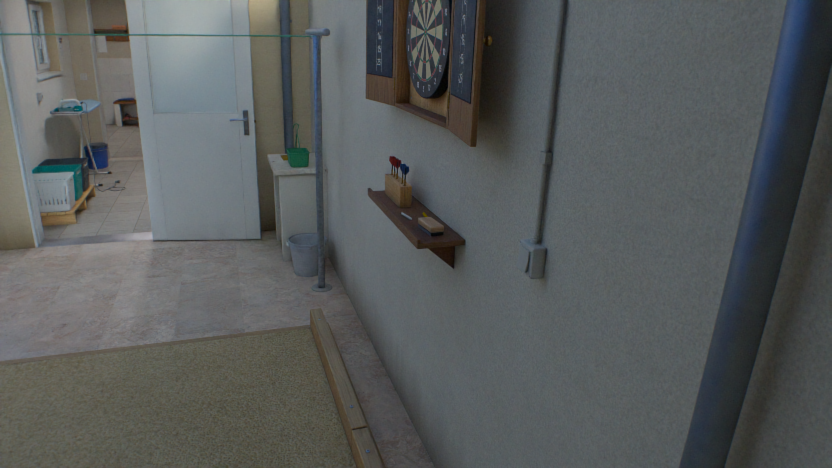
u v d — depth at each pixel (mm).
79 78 7125
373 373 3023
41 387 2771
